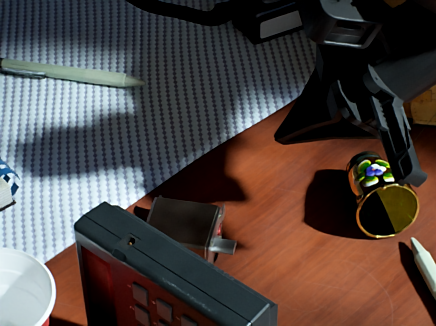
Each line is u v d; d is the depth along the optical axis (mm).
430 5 714
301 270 867
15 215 910
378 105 789
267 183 934
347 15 724
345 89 797
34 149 964
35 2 1112
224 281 677
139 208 916
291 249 882
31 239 891
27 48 1061
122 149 962
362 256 876
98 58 1049
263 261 874
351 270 866
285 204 917
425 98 953
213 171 945
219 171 945
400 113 793
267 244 887
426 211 908
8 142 971
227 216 908
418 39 766
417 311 837
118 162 951
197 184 934
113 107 1000
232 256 878
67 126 984
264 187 931
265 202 919
